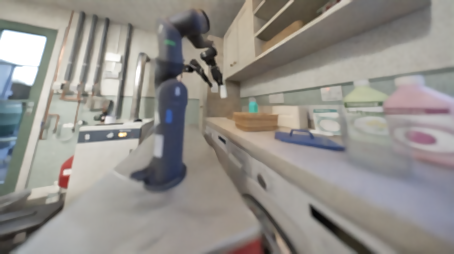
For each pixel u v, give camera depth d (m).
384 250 0.149
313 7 0.586
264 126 0.555
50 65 1.214
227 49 1.337
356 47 0.511
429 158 0.244
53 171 1.123
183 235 0.160
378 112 0.372
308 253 0.233
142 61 1.386
